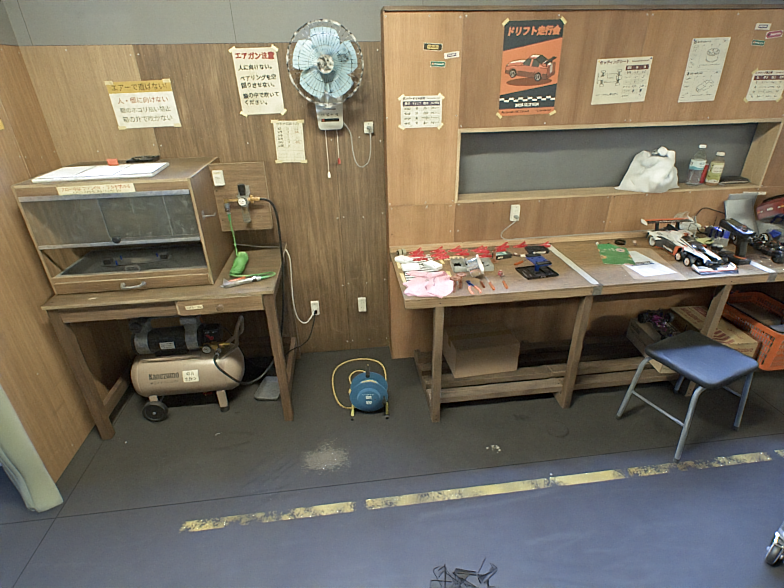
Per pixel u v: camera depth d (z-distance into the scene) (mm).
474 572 1642
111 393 2345
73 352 2030
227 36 2084
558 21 2097
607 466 2067
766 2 2313
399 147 2271
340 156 2396
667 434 2239
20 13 1950
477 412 2408
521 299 2054
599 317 2929
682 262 2301
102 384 2468
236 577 1641
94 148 2229
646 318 2709
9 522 1861
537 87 2219
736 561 1661
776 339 2417
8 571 1676
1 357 1774
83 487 2014
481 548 1724
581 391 2548
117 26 2014
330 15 2097
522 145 2487
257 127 2279
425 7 1995
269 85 2197
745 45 2256
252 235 2534
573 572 1635
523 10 2059
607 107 2311
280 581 1625
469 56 2119
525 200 2489
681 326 2709
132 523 1847
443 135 2271
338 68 2036
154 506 1918
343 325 2881
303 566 1673
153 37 2050
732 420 2319
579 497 1920
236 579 1635
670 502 1890
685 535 1756
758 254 2379
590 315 2912
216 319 2747
